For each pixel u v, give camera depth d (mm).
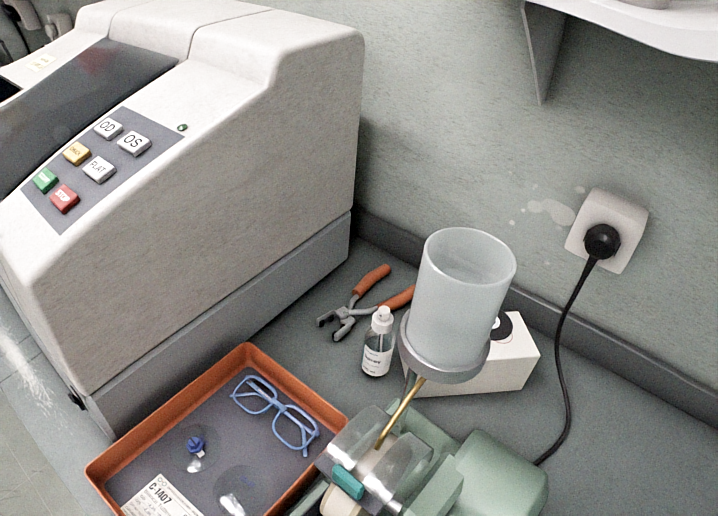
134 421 534
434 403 629
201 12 586
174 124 450
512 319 646
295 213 620
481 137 648
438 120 677
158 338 509
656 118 485
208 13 581
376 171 802
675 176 503
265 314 674
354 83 598
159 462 525
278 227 602
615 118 521
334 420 569
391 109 718
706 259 519
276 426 577
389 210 830
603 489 533
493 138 638
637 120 504
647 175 528
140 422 519
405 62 662
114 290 428
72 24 1244
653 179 525
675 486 532
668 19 293
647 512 505
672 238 542
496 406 631
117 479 498
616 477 546
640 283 604
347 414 607
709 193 480
